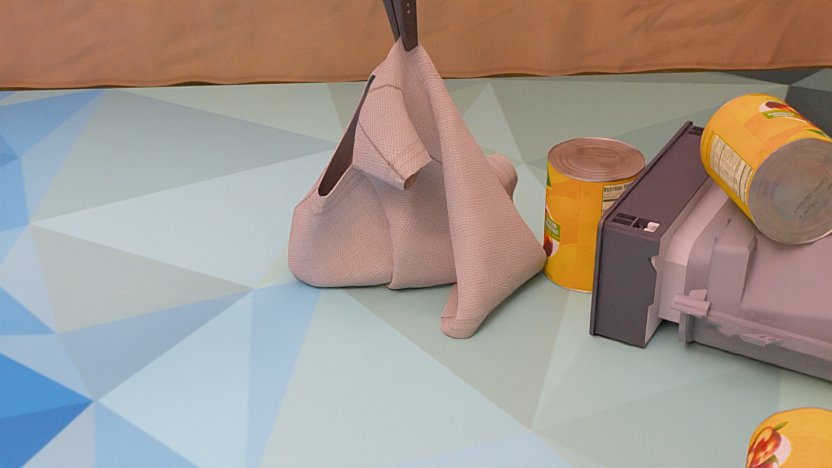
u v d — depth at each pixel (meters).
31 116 1.250
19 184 1.116
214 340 0.891
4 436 0.797
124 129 1.220
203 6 1.280
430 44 1.313
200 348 0.883
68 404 0.826
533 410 0.815
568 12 1.298
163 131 1.215
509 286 0.913
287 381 0.846
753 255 0.822
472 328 0.886
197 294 0.947
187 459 0.775
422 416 0.811
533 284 0.955
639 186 0.889
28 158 1.163
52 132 1.215
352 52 1.309
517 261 0.914
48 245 1.016
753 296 0.819
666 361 0.863
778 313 0.809
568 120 1.228
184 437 0.794
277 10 1.285
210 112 1.255
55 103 1.279
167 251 1.006
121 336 0.897
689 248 0.856
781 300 0.809
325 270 0.937
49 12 1.274
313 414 0.814
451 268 0.937
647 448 0.780
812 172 0.782
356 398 0.829
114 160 1.158
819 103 1.259
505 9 1.302
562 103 1.266
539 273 0.969
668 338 0.888
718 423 0.801
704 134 0.869
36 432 0.800
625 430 0.796
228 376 0.852
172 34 1.297
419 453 0.778
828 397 0.824
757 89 1.293
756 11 1.311
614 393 0.831
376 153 0.867
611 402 0.822
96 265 0.987
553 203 0.925
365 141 0.875
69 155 1.168
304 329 0.903
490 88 1.303
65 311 0.928
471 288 0.880
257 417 0.812
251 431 0.799
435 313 0.920
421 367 0.859
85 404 0.826
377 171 0.872
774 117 0.814
